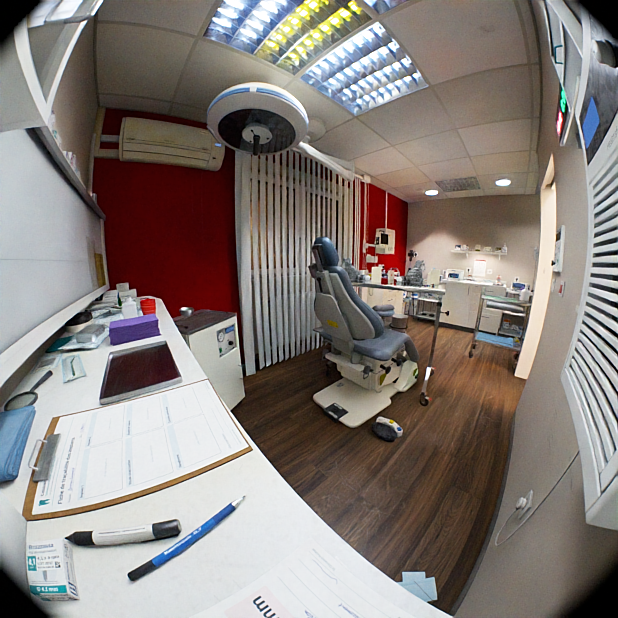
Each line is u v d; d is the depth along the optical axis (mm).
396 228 3944
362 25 637
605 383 140
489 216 3045
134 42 535
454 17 452
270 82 1106
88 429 233
